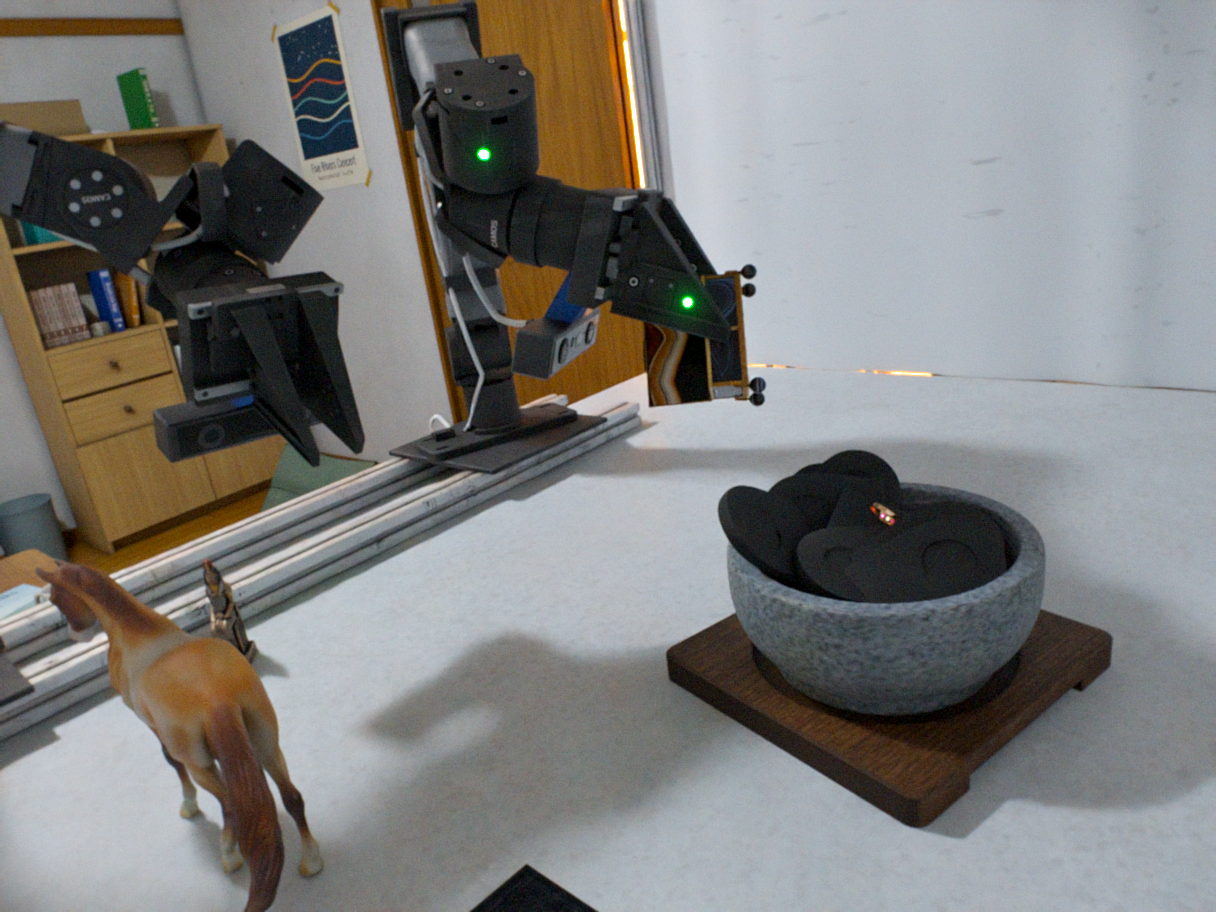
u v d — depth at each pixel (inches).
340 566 30.51
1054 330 39.80
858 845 15.61
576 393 108.31
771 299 49.12
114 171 20.31
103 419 121.73
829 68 42.20
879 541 19.44
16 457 123.62
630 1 47.12
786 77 43.84
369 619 26.92
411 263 118.62
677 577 26.80
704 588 25.87
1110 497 27.77
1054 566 24.12
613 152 91.96
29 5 117.57
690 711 20.22
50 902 16.77
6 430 122.19
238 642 25.04
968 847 15.17
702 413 43.23
